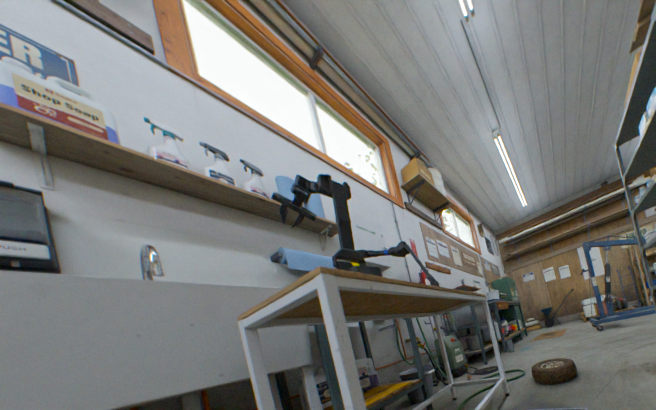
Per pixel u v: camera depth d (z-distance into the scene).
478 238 5.054
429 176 2.776
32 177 0.719
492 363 2.480
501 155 3.508
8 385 0.385
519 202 5.256
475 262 4.455
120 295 0.496
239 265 1.136
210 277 1.032
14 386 0.389
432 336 2.547
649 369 1.173
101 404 0.456
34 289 0.416
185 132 1.067
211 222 1.079
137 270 0.857
